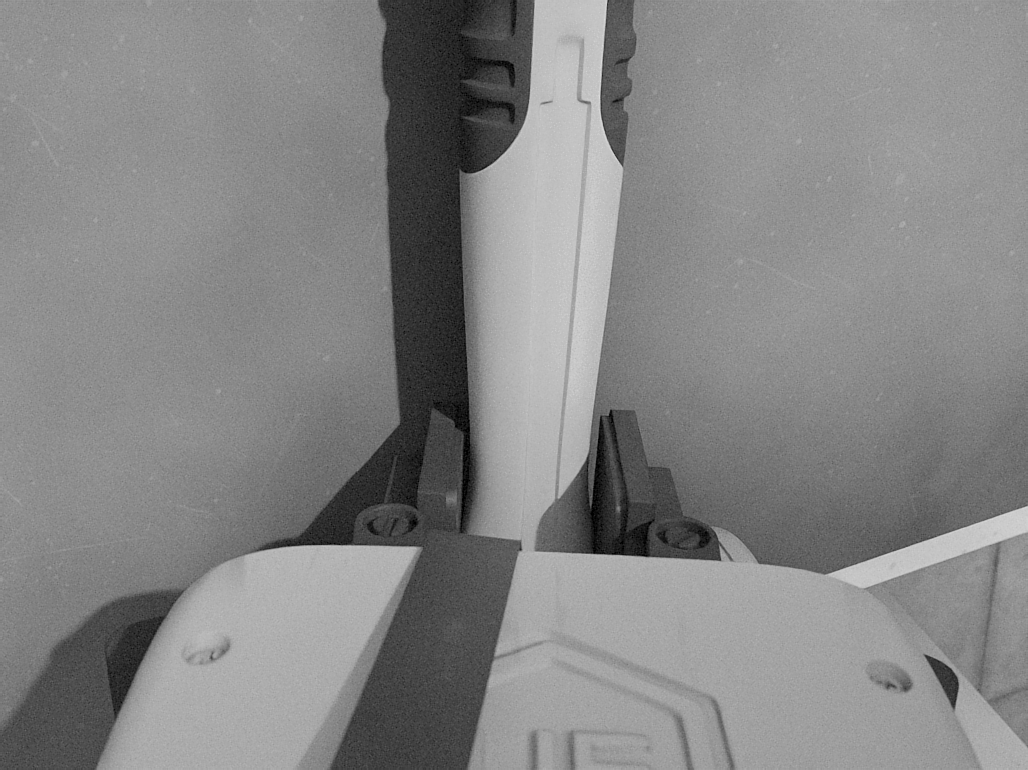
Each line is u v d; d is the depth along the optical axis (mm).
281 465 217
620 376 230
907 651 126
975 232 239
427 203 198
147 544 217
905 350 251
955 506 284
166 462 209
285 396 209
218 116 179
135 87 173
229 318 197
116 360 195
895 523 281
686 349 232
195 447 209
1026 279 251
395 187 194
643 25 193
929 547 290
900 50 211
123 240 185
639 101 200
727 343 234
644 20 192
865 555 284
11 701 226
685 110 203
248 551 225
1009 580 1225
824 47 205
